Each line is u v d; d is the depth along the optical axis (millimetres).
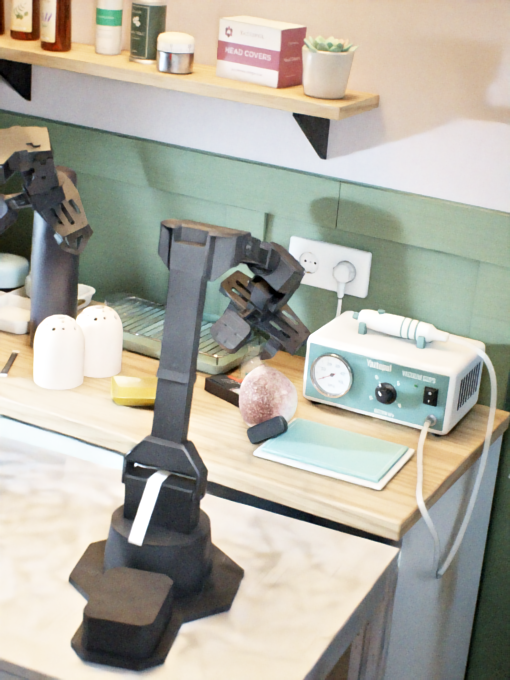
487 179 2162
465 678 2446
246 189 2368
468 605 2302
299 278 1842
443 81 2151
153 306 2547
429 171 2205
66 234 1894
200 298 1574
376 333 2169
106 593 1543
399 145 2218
